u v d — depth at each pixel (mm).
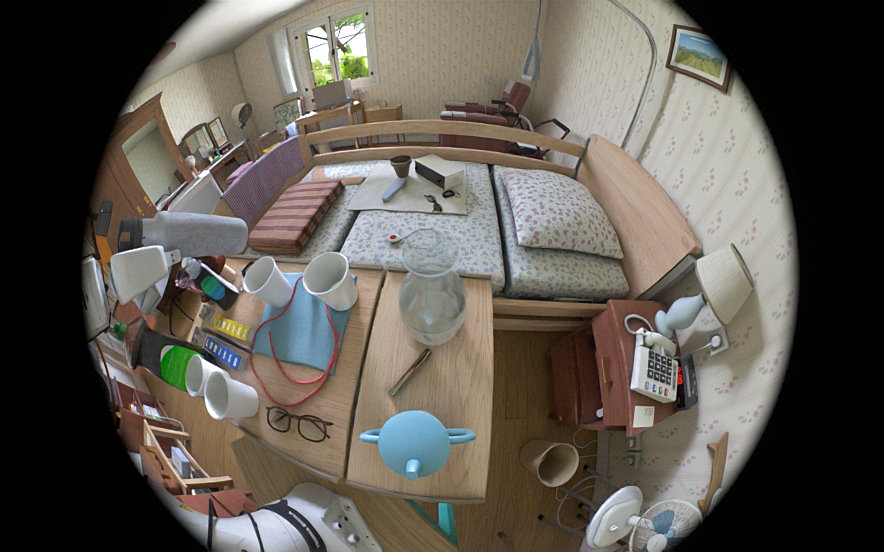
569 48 843
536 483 616
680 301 372
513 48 1373
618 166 698
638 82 416
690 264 353
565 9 560
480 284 393
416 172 1018
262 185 786
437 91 2001
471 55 1544
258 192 774
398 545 155
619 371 430
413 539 168
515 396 901
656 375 331
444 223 807
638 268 625
